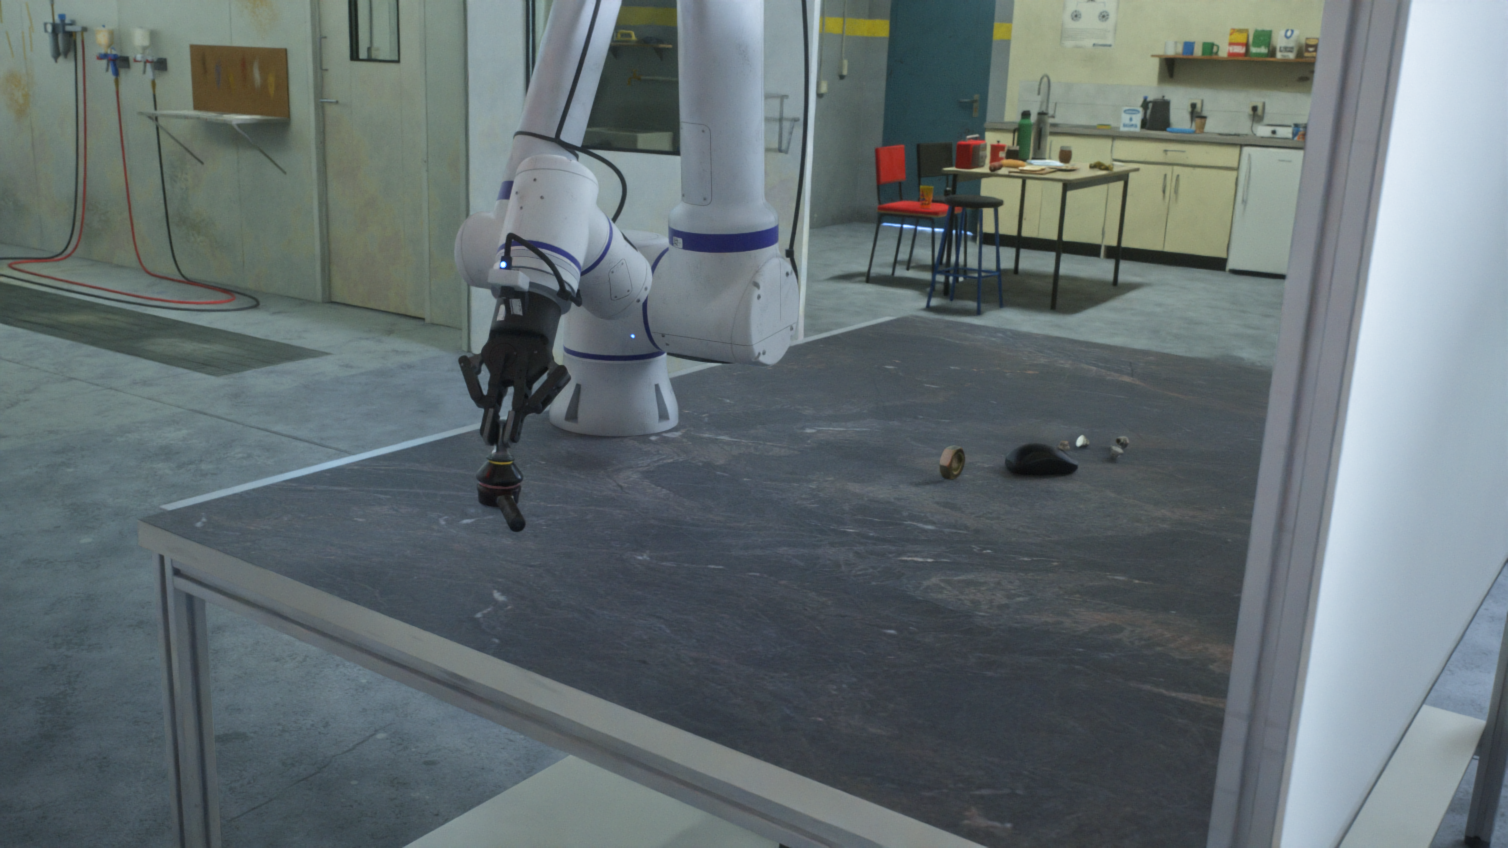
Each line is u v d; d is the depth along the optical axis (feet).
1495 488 4.909
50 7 27.428
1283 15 31.524
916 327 9.827
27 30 28.027
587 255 5.487
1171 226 31.978
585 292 5.675
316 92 23.656
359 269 24.054
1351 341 2.689
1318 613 2.833
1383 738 3.854
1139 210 32.323
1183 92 33.054
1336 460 2.747
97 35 26.122
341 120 23.587
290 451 15.790
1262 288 29.495
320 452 15.789
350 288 24.280
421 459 6.383
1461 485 4.193
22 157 29.020
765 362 6.551
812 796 3.703
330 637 4.945
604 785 7.397
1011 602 4.937
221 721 9.570
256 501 5.739
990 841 3.431
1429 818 7.337
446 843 6.818
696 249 6.371
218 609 11.418
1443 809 7.430
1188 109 32.916
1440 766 7.888
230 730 9.451
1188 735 4.004
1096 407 7.737
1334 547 2.842
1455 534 4.284
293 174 24.301
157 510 13.716
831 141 36.905
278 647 10.749
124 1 26.057
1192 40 32.742
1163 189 31.919
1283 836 2.962
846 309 25.559
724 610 4.785
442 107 21.984
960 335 9.597
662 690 4.177
